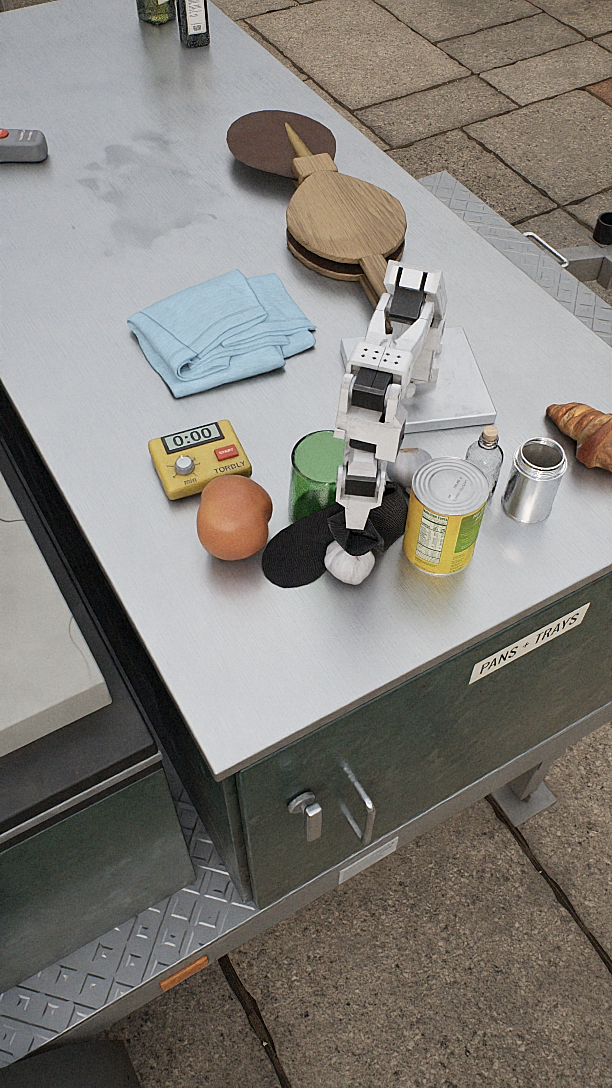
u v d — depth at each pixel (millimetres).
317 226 1240
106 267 1245
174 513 981
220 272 1241
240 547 898
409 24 3919
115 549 951
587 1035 1571
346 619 900
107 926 1172
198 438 1013
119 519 975
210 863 1244
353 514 856
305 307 1197
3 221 1307
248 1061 1542
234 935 1219
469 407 1059
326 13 3977
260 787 879
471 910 1693
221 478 917
